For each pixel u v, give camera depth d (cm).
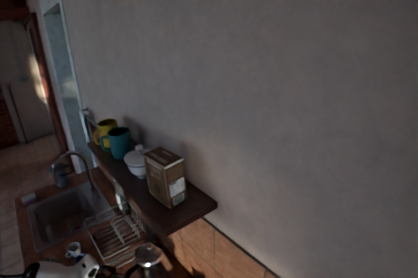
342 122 35.2
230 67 49.8
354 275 40.9
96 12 98.6
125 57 88.1
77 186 164.2
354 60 30.9
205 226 78.3
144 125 92.8
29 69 421.2
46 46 248.6
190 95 63.8
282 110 43.4
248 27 42.9
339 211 40.1
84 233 126.7
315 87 37.0
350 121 34.2
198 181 74.4
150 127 89.0
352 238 39.3
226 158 60.5
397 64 26.9
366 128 32.6
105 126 96.1
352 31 29.8
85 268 68.9
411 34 24.7
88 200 151.5
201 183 73.4
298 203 47.0
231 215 66.5
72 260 110.9
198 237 85.1
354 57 30.8
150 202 70.4
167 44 64.5
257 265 62.7
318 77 36.0
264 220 56.5
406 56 25.8
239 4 42.6
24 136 443.1
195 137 68.2
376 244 36.0
